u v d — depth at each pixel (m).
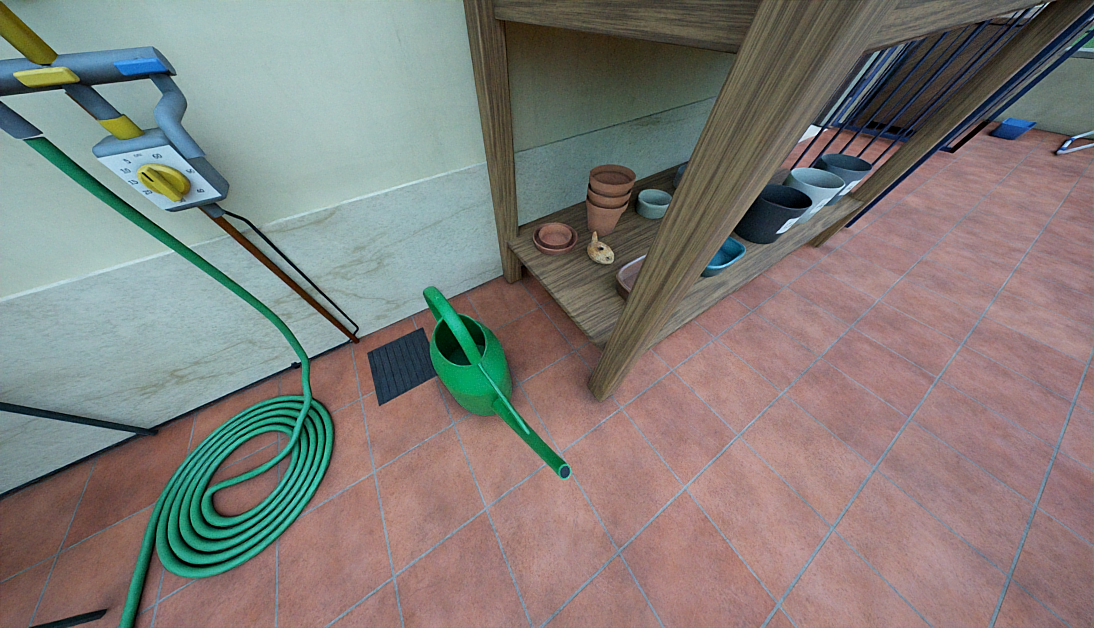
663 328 0.591
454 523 0.540
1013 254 0.985
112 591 0.492
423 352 0.788
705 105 0.947
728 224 0.256
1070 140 1.534
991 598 0.457
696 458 0.600
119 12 0.310
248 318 0.610
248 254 0.527
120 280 0.455
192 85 0.370
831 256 1.004
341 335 0.783
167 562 0.503
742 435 0.627
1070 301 0.844
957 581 0.471
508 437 0.638
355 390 0.723
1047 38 0.568
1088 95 1.537
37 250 0.395
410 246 0.705
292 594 0.483
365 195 0.571
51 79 0.264
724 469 0.586
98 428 0.599
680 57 0.767
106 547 0.531
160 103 0.289
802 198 0.713
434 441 0.637
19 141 0.331
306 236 0.560
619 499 0.557
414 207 0.640
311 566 0.506
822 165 0.826
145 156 0.329
